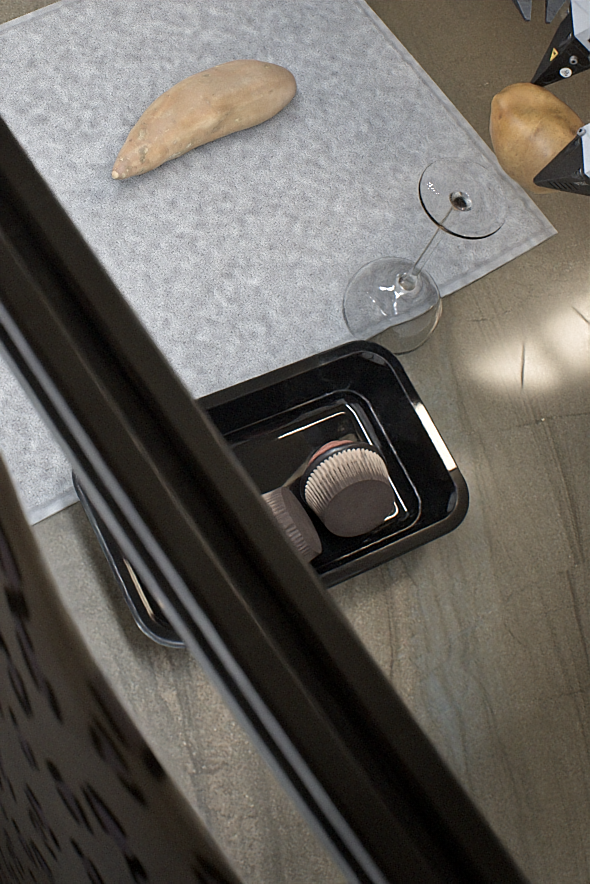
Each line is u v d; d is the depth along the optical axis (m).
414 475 0.954
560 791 0.858
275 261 1.049
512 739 0.875
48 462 0.937
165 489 0.215
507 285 1.073
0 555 0.245
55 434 0.234
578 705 0.894
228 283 1.033
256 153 1.100
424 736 0.198
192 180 1.078
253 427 0.968
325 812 0.202
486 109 1.167
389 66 1.171
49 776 0.289
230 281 1.034
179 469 0.222
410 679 0.891
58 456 0.941
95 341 0.232
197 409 0.223
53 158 1.070
